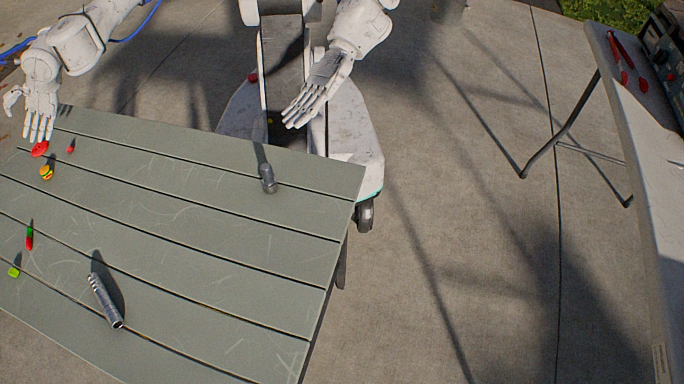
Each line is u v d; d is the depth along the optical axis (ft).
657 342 1.497
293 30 2.889
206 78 6.196
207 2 7.872
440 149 5.319
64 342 1.764
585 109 5.991
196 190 2.386
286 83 3.121
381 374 3.623
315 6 2.759
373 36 2.282
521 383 3.517
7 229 2.166
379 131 5.492
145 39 7.056
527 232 4.567
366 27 2.220
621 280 4.149
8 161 2.538
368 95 5.938
